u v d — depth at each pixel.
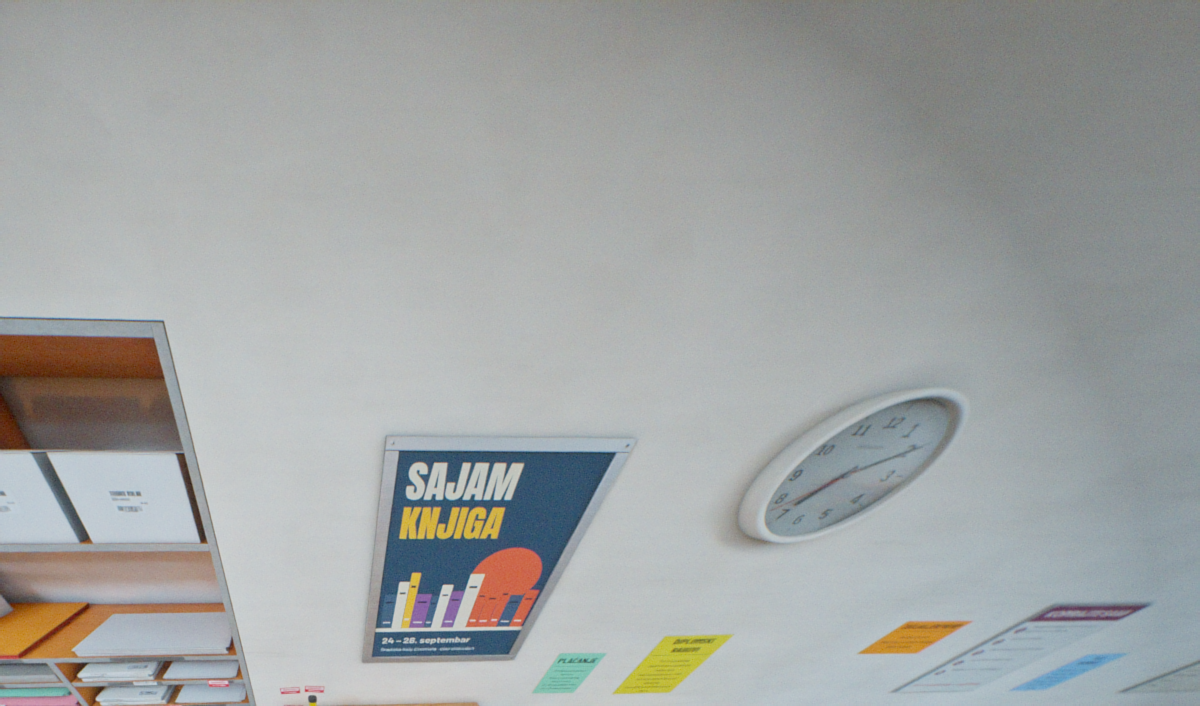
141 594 1.341
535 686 1.208
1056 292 0.544
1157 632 1.140
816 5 0.374
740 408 0.638
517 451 0.665
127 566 1.254
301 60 0.384
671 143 0.432
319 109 0.405
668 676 1.198
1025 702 1.421
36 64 0.379
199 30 0.370
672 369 0.593
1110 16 0.385
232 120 0.408
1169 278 0.538
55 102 0.395
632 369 0.591
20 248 0.470
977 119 0.429
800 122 0.425
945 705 1.412
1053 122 0.433
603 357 0.578
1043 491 0.777
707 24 0.379
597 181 0.450
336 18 0.368
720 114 0.419
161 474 0.684
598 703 1.298
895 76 0.406
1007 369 0.613
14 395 0.894
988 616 1.054
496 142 0.426
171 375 0.571
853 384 0.619
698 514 0.782
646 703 1.312
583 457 0.682
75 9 0.359
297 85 0.394
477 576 0.869
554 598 0.935
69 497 0.753
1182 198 0.481
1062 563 0.922
